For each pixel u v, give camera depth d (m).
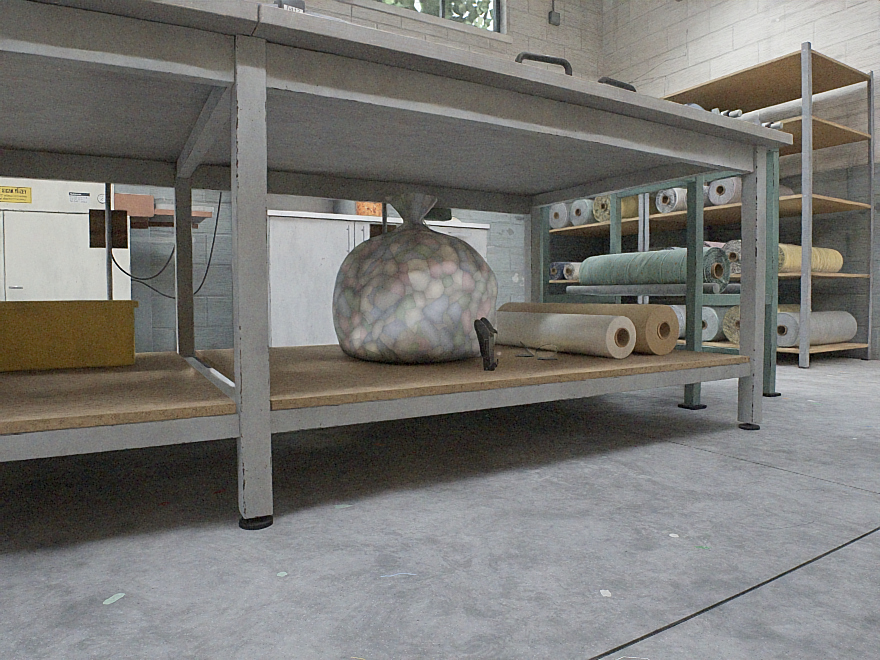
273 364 1.526
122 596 0.753
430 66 1.098
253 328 0.975
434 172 2.063
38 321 1.396
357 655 0.635
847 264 3.577
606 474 1.290
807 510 1.047
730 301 2.102
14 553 0.871
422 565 0.857
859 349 3.529
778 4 3.881
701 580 0.797
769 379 2.244
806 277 3.057
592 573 0.826
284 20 0.923
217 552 0.895
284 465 1.370
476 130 1.534
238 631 0.679
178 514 1.052
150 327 3.582
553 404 2.131
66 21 0.828
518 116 1.236
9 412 0.879
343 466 1.363
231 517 1.041
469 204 2.405
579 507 1.090
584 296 2.842
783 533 0.947
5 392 1.066
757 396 1.688
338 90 1.040
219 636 0.668
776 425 1.746
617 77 5.195
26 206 2.616
